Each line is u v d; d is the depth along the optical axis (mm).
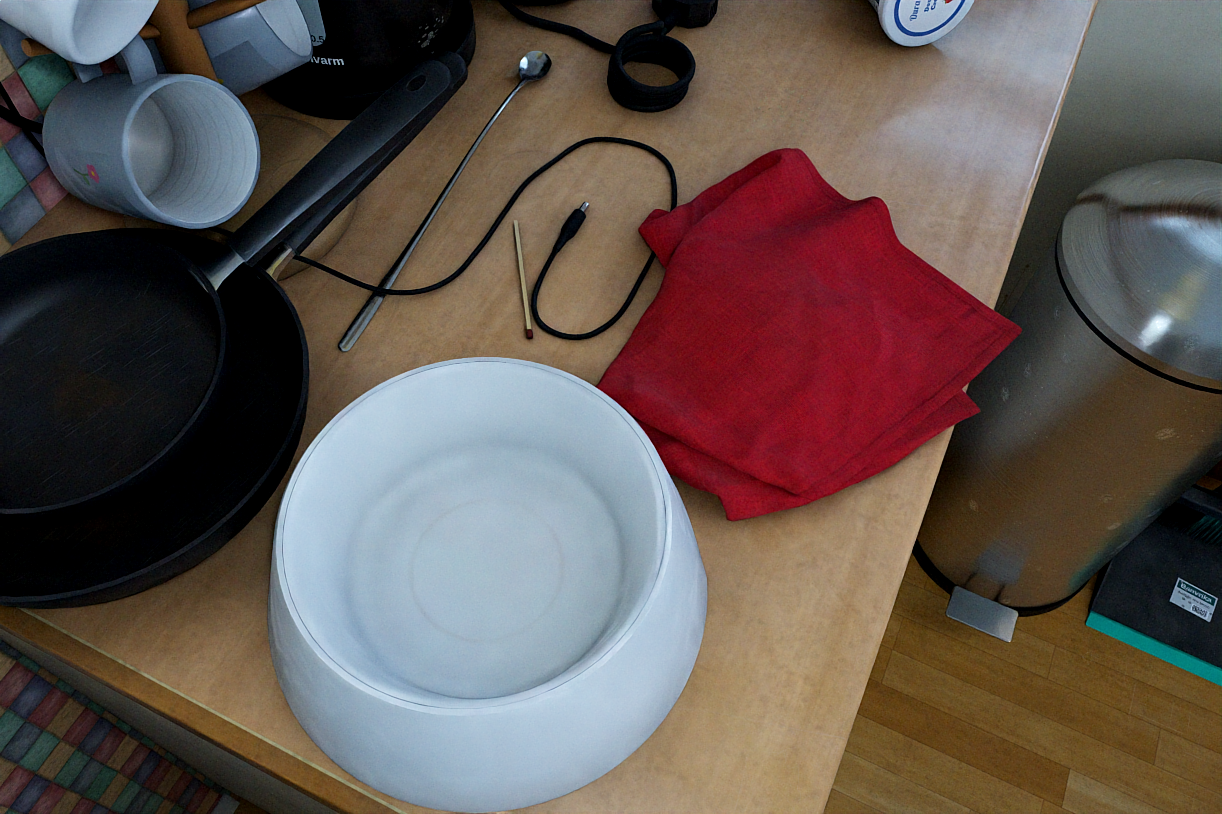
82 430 566
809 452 568
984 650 1451
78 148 536
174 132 610
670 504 476
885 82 758
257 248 579
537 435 543
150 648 513
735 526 557
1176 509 1524
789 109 740
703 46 776
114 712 913
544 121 728
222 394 552
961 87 757
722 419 574
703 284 614
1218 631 1468
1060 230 1061
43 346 594
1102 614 1479
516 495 545
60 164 555
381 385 509
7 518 516
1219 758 1375
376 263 653
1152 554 1533
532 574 521
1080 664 1442
